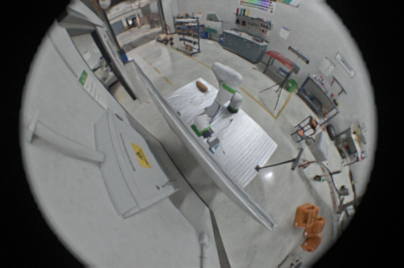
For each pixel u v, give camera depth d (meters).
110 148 0.262
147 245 0.151
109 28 2.600
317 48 1.072
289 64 1.913
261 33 2.376
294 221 0.951
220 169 0.340
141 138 0.581
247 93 2.438
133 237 0.143
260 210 0.252
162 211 0.390
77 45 0.980
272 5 1.165
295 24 1.144
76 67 0.240
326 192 0.983
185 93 1.403
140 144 0.498
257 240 0.960
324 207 0.787
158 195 0.304
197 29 2.534
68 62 0.165
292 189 1.332
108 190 0.201
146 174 0.340
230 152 1.020
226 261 0.270
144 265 0.074
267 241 0.893
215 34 4.025
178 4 3.569
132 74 3.187
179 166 1.738
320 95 1.834
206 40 4.353
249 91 2.474
